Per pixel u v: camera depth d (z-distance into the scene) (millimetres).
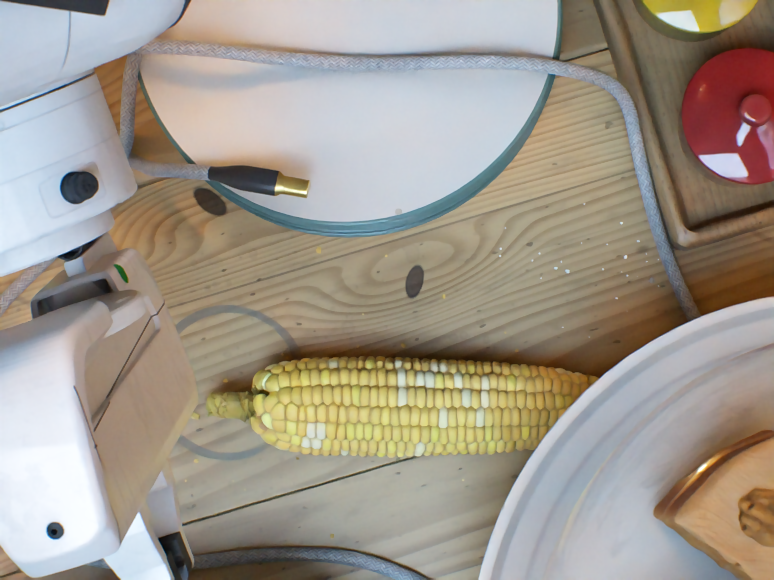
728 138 930
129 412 714
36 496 641
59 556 644
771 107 917
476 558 961
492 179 943
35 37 595
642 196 965
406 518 963
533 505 854
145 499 725
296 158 916
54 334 652
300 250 975
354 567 962
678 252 972
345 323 972
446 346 970
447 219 975
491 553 847
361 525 963
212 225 976
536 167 977
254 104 921
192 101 917
